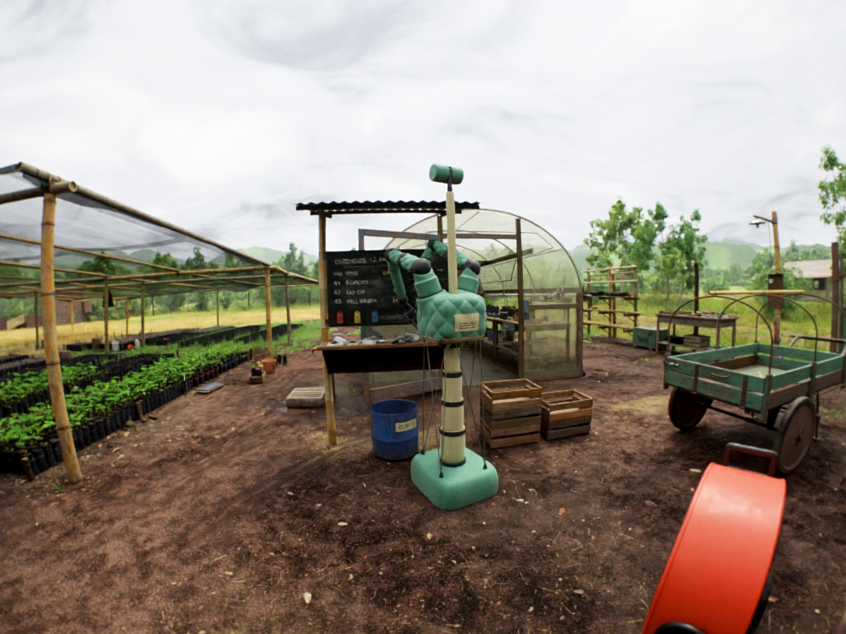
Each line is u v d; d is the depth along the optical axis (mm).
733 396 1747
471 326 1949
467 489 1877
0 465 1544
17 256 3310
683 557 609
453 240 2017
